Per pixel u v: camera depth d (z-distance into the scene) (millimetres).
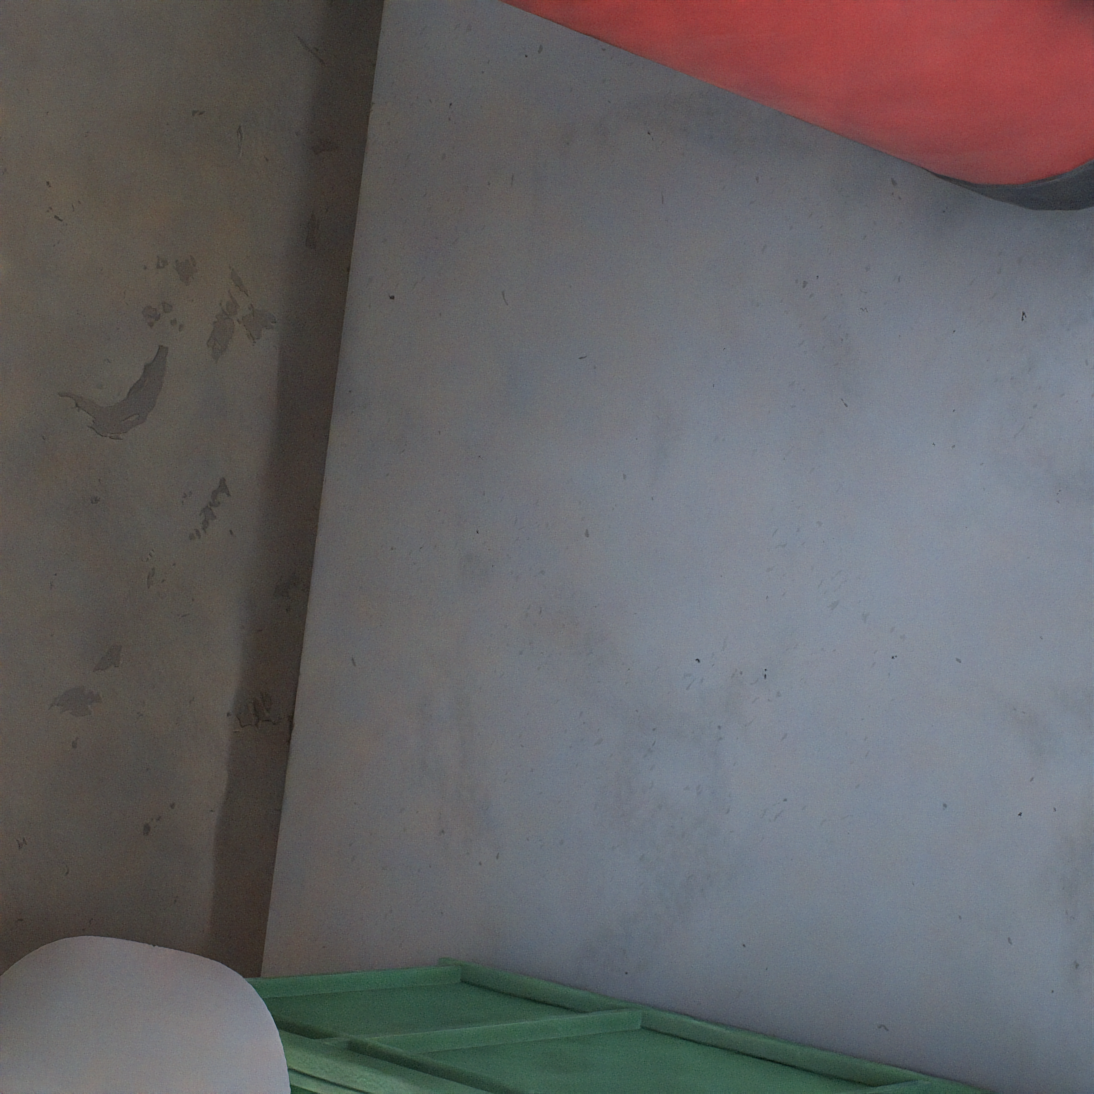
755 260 756
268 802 978
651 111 793
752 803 737
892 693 705
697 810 752
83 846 907
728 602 751
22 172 858
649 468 779
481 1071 649
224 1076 128
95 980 132
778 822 730
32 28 856
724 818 744
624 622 780
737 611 748
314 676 883
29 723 883
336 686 874
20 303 863
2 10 846
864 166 730
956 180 666
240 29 930
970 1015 677
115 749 915
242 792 966
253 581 961
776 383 746
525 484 817
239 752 963
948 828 687
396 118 880
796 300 744
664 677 766
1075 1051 653
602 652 786
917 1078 671
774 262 751
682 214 779
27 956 136
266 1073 131
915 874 694
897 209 720
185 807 944
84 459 891
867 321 724
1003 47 566
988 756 680
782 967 724
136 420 908
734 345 759
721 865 743
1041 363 680
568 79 821
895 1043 693
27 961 135
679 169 782
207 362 932
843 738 716
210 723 950
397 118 880
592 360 801
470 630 829
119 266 895
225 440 943
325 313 977
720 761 747
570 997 763
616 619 783
